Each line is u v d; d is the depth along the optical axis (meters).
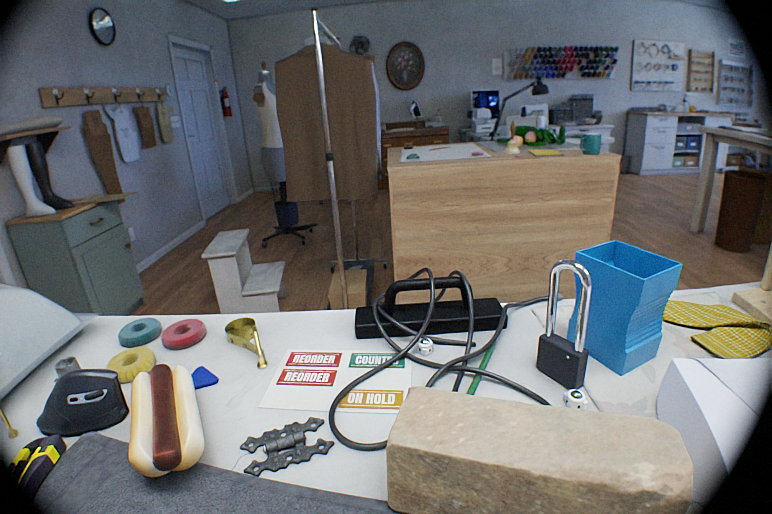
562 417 0.255
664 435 0.225
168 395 0.349
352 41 5.056
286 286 2.667
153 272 3.095
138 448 0.269
